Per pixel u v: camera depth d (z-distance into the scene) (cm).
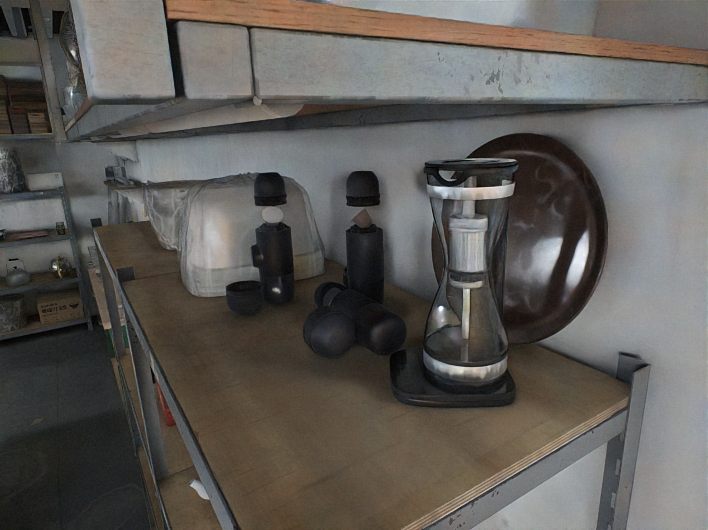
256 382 57.4
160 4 17.7
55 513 234.6
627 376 54.4
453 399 49.9
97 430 301.1
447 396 49.9
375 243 74.8
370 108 86.5
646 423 56.0
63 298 449.9
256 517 37.0
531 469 43.5
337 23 21.8
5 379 372.1
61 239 432.7
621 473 53.9
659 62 36.6
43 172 439.4
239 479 41.2
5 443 291.6
